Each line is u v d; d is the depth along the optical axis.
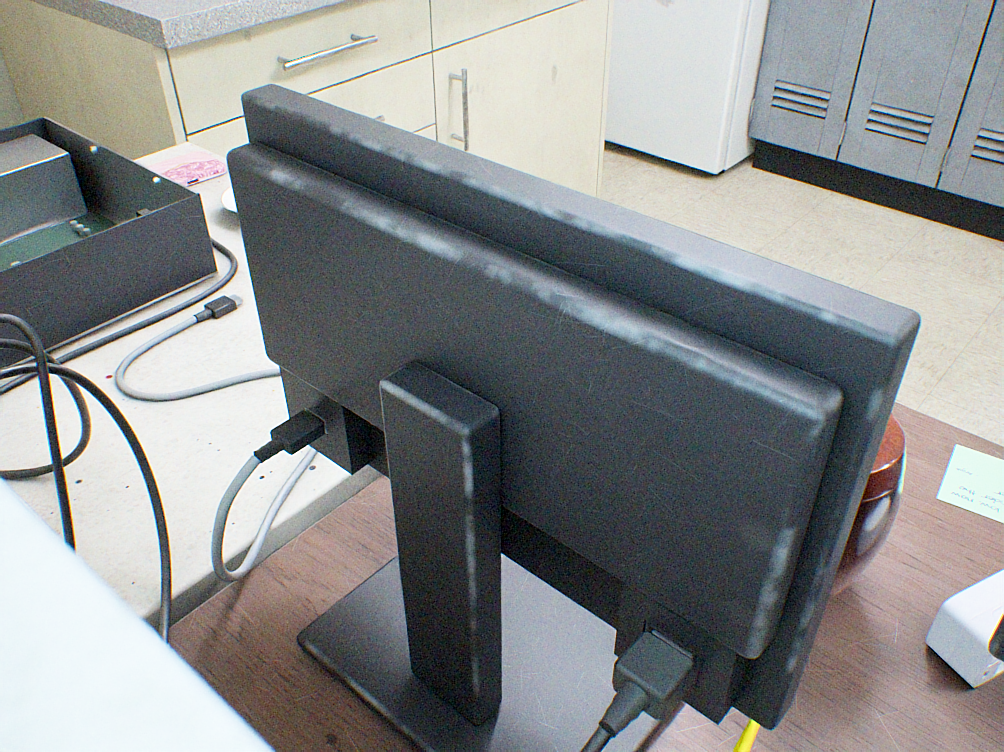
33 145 1.066
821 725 0.547
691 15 2.654
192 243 0.940
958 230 2.627
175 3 1.307
